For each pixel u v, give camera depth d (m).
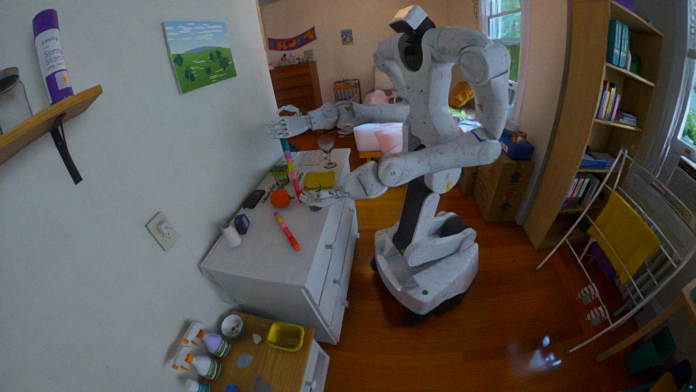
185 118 0.626
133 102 0.408
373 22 3.083
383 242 1.232
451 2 2.481
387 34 3.178
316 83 3.665
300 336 0.649
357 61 3.536
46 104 0.149
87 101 0.211
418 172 0.596
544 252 1.297
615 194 0.632
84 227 0.274
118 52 0.315
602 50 0.511
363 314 1.218
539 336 0.828
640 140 0.641
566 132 0.966
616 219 0.612
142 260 0.445
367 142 2.226
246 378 0.552
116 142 0.371
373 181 0.622
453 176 0.760
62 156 0.213
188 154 0.655
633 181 0.762
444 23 2.891
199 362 0.491
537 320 0.913
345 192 0.666
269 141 1.244
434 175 0.716
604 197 1.021
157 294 0.474
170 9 0.440
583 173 0.948
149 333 0.402
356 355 1.004
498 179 1.435
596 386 0.407
